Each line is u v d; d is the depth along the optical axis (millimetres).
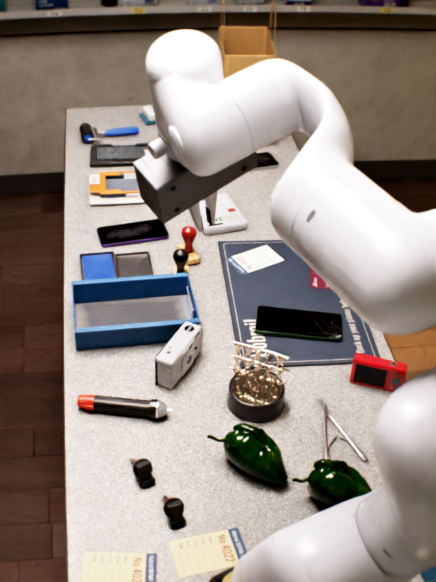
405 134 3792
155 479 1293
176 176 907
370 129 3752
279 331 1566
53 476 2455
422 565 671
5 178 3642
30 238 3432
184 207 960
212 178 951
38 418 2639
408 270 585
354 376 1470
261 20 3348
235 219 1853
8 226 3498
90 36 3308
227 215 1867
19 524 2309
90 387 1449
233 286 1686
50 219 3549
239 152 776
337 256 622
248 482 1296
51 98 3448
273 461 1276
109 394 1437
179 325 1529
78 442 1347
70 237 1809
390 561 689
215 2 3178
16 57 3314
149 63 798
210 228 1822
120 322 1581
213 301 1651
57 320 3025
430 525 586
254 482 1296
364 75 3582
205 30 3362
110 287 1615
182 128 758
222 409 1419
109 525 1220
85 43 3323
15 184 3668
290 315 1605
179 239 1817
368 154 3832
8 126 3496
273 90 766
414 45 3522
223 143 759
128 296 1635
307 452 1349
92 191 1918
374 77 3594
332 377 1491
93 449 1337
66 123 2242
